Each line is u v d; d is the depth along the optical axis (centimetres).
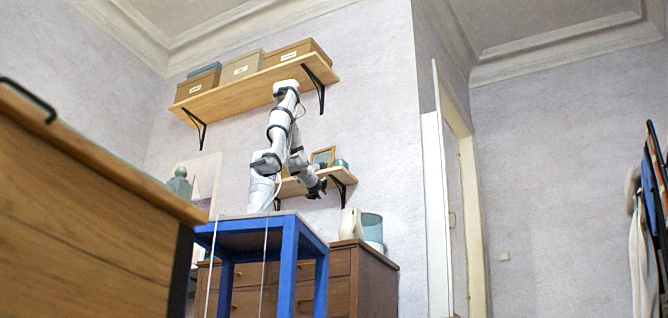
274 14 384.1
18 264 54.2
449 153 275.5
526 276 336.8
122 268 69.8
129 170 72.5
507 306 333.8
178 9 385.3
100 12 372.3
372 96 305.0
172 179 142.5
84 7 360.2
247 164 331.2
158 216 78.8
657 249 281.9
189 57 421.9
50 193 61.3
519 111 399.2
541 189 360.5
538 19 379.1
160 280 75.8
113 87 378.5
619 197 325.6
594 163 346.9
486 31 396.2
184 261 81.4
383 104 298.0
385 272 229.5
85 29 360.6
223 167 341.6
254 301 222.4
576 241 329.1
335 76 320.1
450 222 248.2
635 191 288.0
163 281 76.3
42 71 317.9
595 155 349.1
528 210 358.6
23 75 302.3
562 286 320.0
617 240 313.2
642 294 231.2
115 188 72.1
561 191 351.5
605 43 379.9
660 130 328.4
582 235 328.6
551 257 333.6
